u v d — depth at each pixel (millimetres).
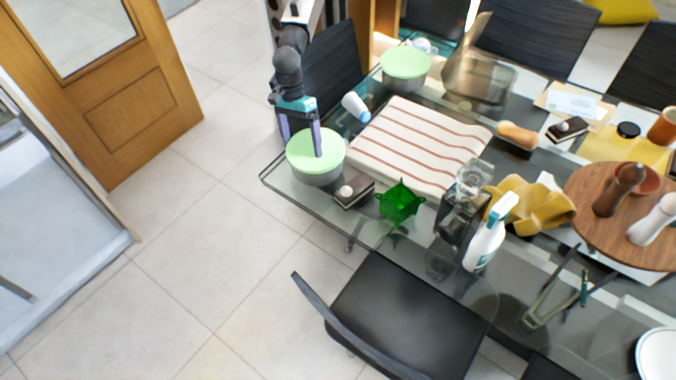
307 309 1799
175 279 1919
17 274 1662
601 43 2809
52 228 1690
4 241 1554
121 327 1794
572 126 1290
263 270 1923
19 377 1691
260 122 2519
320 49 1522
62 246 1770
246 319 1787
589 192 1142
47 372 1697
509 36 1749
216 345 1726
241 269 1932
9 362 1730
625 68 1560
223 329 1766
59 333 1793
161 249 2020
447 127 1362
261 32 3106
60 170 1600
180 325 1786
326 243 1991
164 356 1710
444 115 1396
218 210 2142
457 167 1237
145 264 1974
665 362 902
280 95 1080
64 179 1631
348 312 1306
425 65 1434
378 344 1242
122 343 1752
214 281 1902
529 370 1180
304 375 1637
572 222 1091
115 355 1723
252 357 1689
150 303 1854
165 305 1845
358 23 2254
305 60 1486
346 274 1889
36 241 1660
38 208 1601
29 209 1573
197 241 2036
